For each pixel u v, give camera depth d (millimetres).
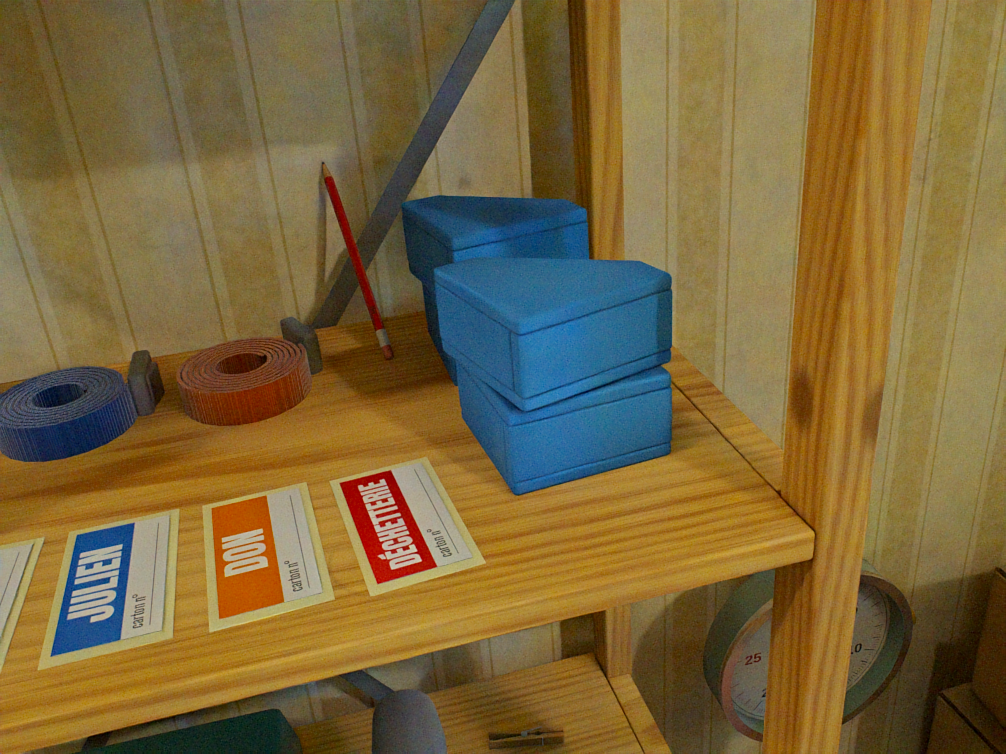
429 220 630
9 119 670
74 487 568
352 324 760
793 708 544
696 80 791
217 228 741
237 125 712
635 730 897
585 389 510
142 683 417
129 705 412
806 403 465
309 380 658
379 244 744
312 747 907
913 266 934
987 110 878
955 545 1128
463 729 913
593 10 668
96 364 762
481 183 781
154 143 702
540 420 508
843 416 445
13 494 566
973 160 898
